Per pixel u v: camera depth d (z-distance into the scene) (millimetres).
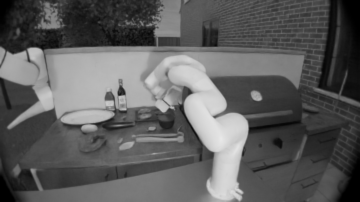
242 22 3780
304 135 1106
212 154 932
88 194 588
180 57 789
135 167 854
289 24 2513
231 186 584
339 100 1828
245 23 3672
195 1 6804
